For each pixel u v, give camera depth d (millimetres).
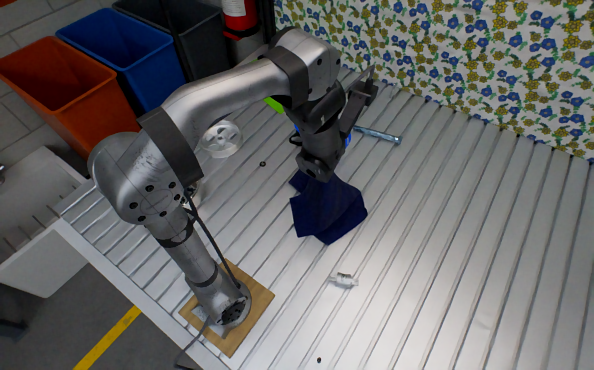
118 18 1493
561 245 739
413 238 759
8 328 1316
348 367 610
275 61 334
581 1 664
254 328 655
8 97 1398
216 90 297
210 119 303
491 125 965
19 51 1314
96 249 770
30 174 1495
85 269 1550
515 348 621
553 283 689
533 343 624
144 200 281
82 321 1411
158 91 1397
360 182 858
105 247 769
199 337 629
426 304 672
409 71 1010
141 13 1648
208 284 505
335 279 691
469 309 664
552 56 760
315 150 517
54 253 1384
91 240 781
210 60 1560
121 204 271
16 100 1427
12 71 1325
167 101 280
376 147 928
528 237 752
